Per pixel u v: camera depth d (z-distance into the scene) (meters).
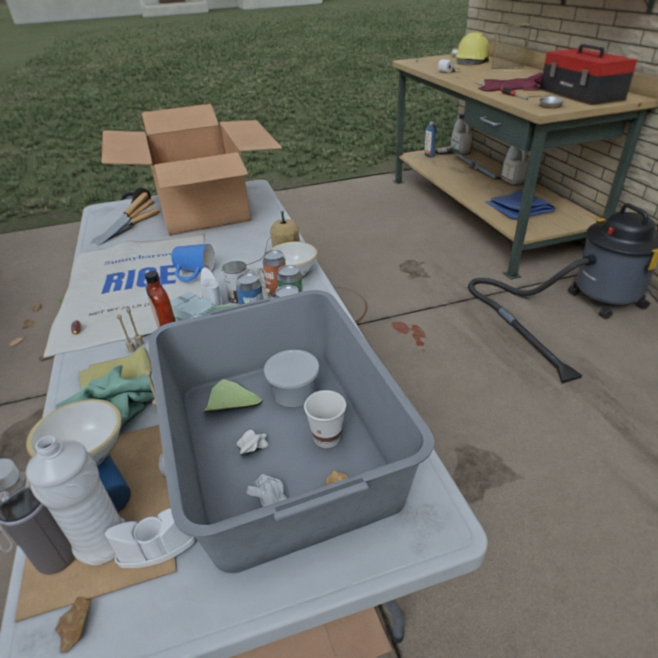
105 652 0.718
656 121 2.502
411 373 2.258
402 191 3.954
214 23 14.420
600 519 1.650
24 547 0.756
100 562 0.806
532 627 1.400
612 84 2.381
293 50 9.862
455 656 1.351
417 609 1.452
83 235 1.835
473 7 3.706
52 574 0.809
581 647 1.355
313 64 8.522
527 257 3.040
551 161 3.263
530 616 1.423
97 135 5.520
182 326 1.065
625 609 1.426
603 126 2.544
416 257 3.101
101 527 0.778
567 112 2.338
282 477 0.939
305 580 0.788
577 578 1.501
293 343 1.182
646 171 2.622
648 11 2.407
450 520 0.859
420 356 2.349
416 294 2.770
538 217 2.970
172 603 0.769
